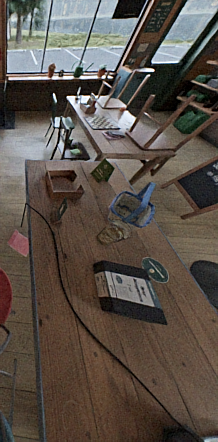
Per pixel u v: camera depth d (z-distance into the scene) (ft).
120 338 1.655
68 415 1.349
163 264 2.121
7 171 8.323
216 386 1.425
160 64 10.524
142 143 5.507
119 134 5.894
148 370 1.502
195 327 1.692
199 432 1.274
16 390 3.438
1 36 9.837
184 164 8.217
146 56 9.785
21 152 9.442
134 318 1.710
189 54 10.152
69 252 2.269
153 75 11.224
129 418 1.328
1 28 9.545
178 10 8.417
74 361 1.557
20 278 4.904
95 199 2.899
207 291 4.473
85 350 1.605
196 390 1.414
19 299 4.541
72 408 1.372
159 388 1.428
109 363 1.540
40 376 1.500
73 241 2.377
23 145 9.946
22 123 11.992
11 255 5.386
